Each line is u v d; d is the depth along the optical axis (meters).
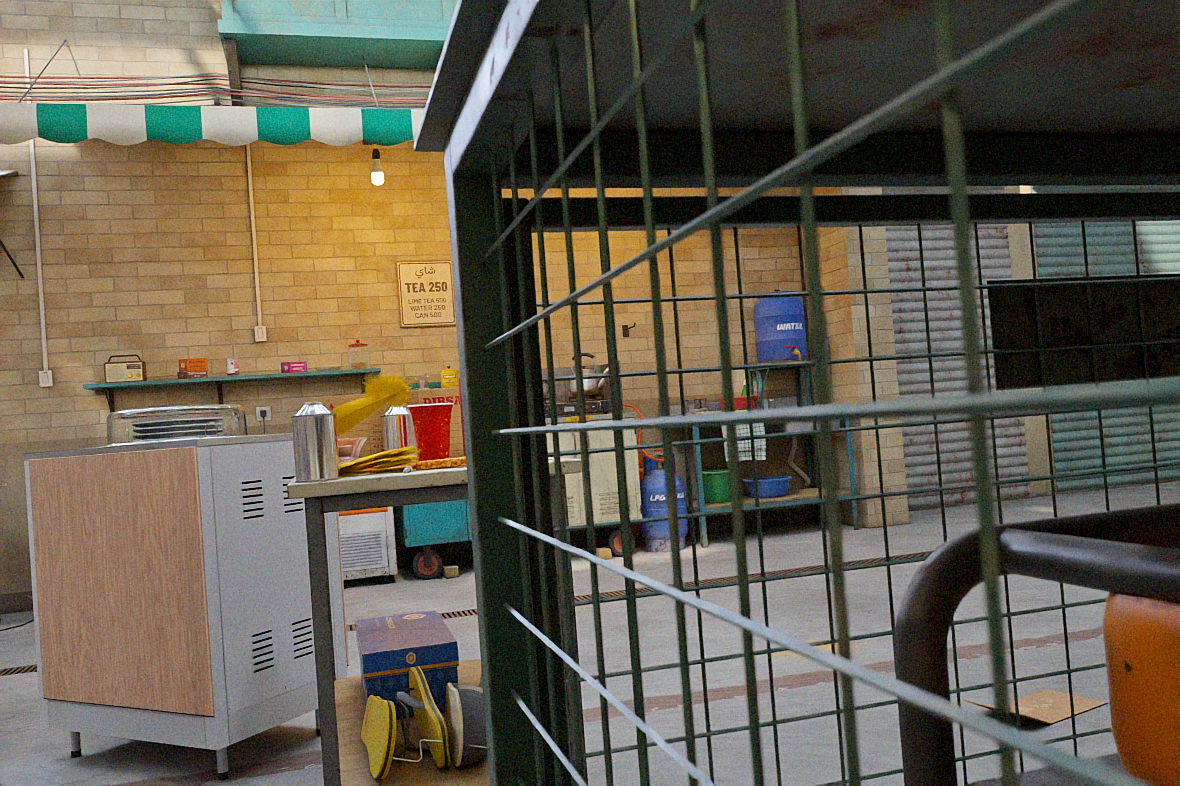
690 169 0.616
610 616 4.011
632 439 5.714
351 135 4.560
